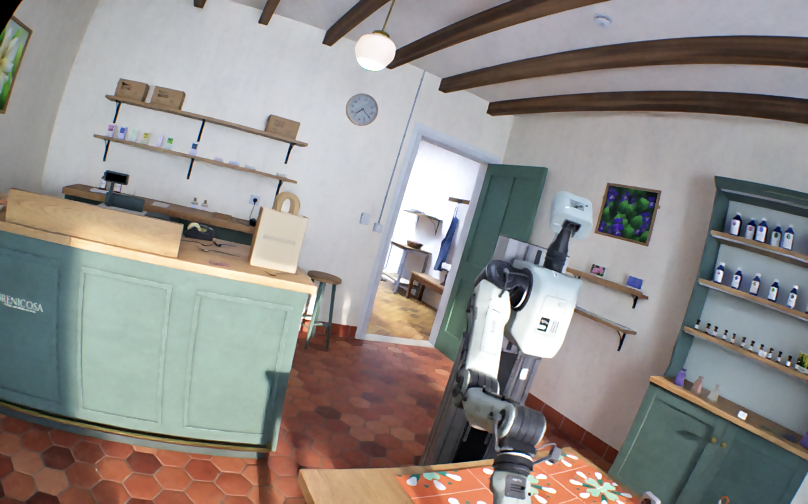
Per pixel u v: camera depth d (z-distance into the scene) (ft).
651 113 9.523
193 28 8.891
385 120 12.323
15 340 3.579
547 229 12.365
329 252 12.567
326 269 12.652
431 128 13.079
